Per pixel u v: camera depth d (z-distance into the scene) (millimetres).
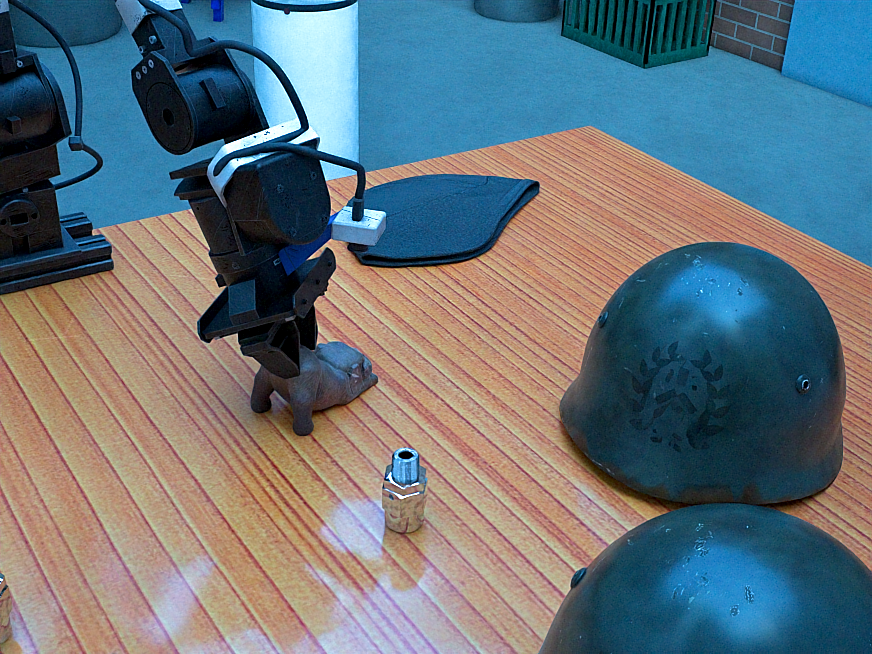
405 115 4040
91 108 3995
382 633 780
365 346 1100
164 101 877
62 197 3353
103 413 991
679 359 887
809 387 888
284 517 881
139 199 3359
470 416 1005
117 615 786
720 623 591
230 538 858
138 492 901
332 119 3321
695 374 881
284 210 853
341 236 897
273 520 877
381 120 3989
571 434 960
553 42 4863
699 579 609
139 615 787
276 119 3316
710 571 611
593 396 946
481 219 1322
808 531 647
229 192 866
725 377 876
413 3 5324
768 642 583
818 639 587
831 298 1216
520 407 1020
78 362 1059
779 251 1309
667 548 636
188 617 787
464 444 970
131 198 3363
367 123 3959
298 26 3158
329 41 3202
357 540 861
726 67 4644
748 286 897
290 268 926
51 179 3461
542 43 4845
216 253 918
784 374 881
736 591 599
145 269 1220
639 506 907
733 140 3937
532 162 1513
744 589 600
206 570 828
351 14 3228
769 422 883
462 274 1234
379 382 1047
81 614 786
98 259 1207
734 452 885
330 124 3325
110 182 3457
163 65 861
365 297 1183
